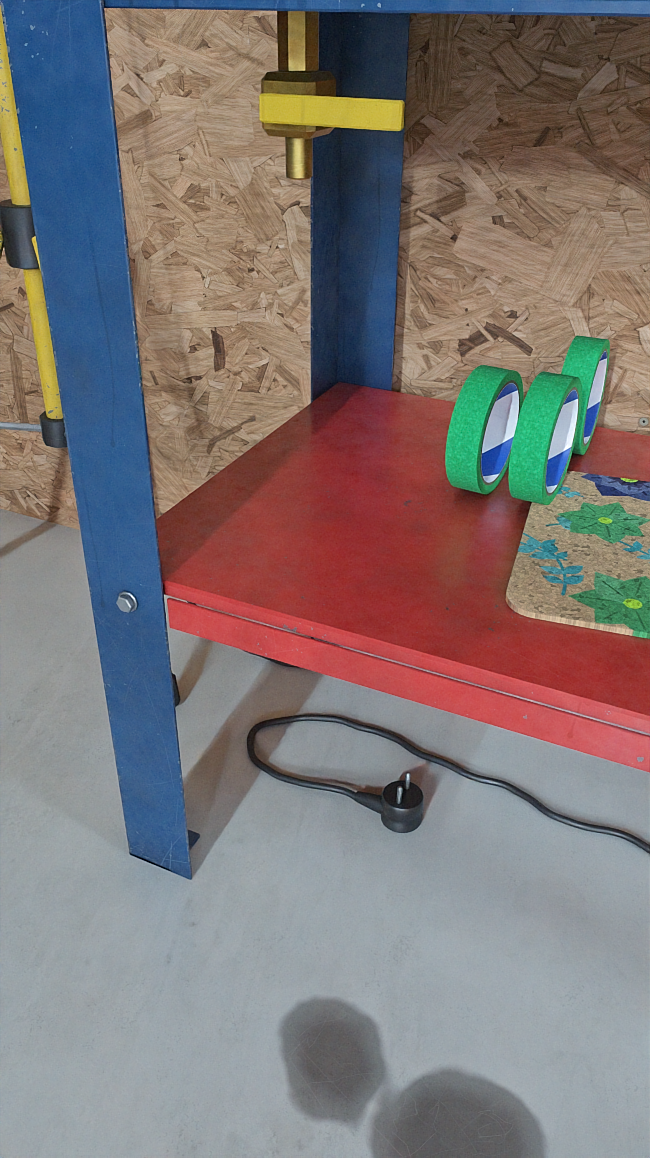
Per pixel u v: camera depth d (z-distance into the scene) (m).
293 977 0.694
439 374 0.930
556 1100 0.618
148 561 0.608
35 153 0.495
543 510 0.699
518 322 0.870
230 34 0.857
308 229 0.916
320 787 0.849
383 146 0.813
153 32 0.888
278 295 0.966
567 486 0.734
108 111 0.464
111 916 0.739
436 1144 0.594
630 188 0.775
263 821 0.825
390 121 0.477
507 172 0.811
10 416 1.222
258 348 1.007
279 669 1.011
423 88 0.807
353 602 0.599
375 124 0.481
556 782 0.869
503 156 0.806
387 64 0.779
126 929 0.729
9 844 0.800
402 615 0.587
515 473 0.666
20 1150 0.589
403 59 0.771
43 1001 0.676
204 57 0.878
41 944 0.717
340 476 0.756
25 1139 0.595
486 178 0.821
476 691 0.544
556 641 0.564
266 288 0.968
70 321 0.540
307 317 0.963
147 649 0.651
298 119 0.497
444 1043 0.651
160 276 1.017
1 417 1.230
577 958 0.710
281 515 0.698
